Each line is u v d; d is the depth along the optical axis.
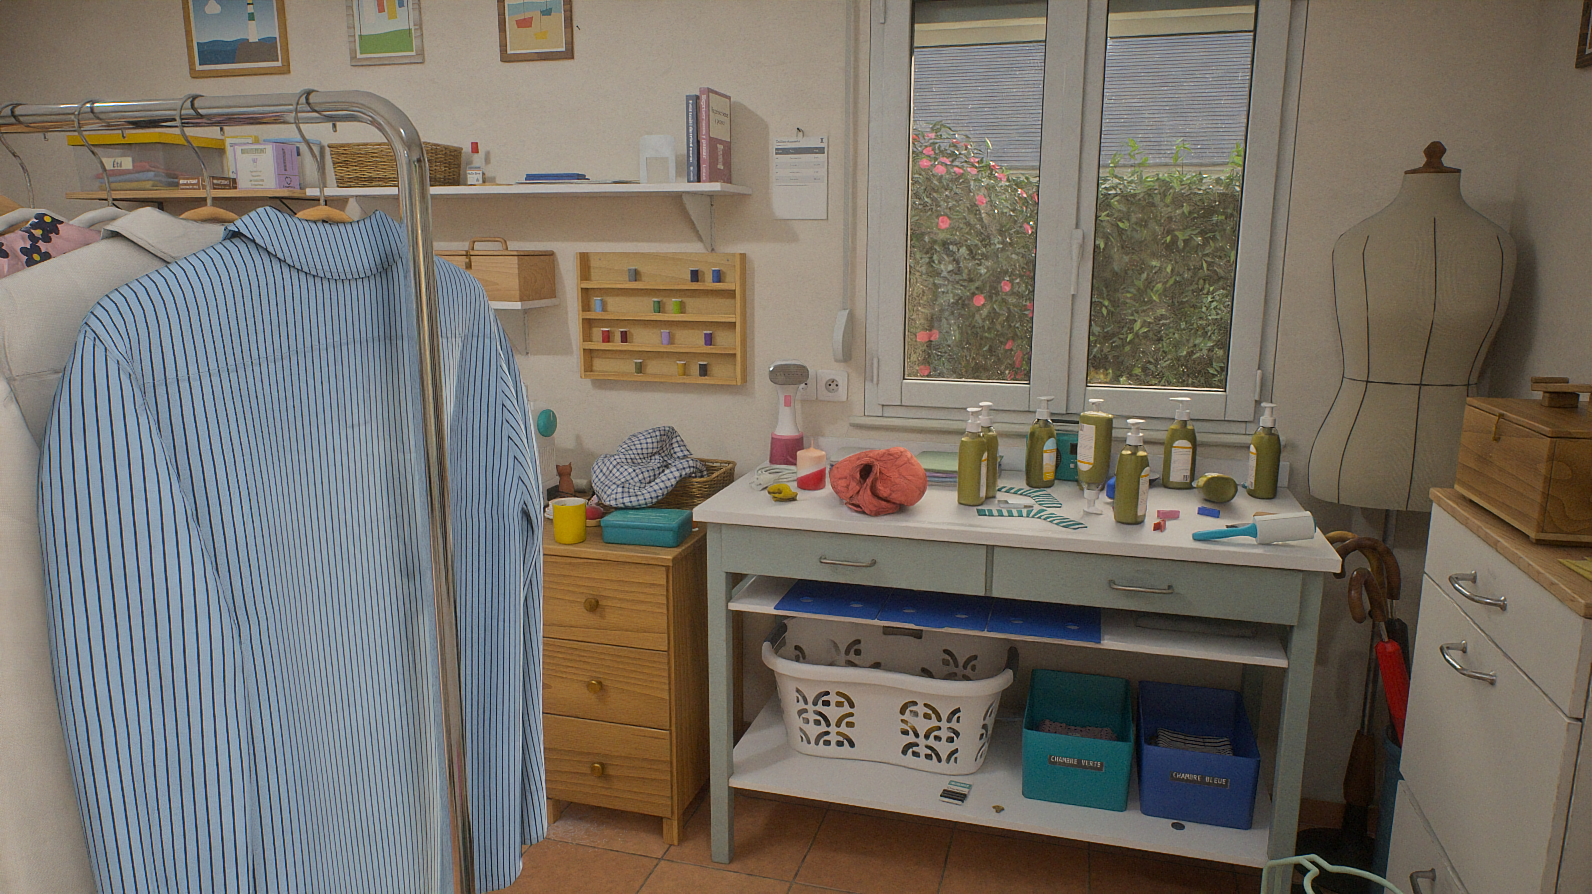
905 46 2.565
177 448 0.731
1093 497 2.256
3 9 3.334
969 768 2.453
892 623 2.259
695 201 2.688
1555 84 2.106
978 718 2.404
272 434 0.805
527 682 1.182
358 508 0.913
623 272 2.899
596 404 3.006
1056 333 2.580
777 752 2.574
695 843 2.570
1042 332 2.602
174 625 0.707
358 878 0.932
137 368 0.696
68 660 0.689
